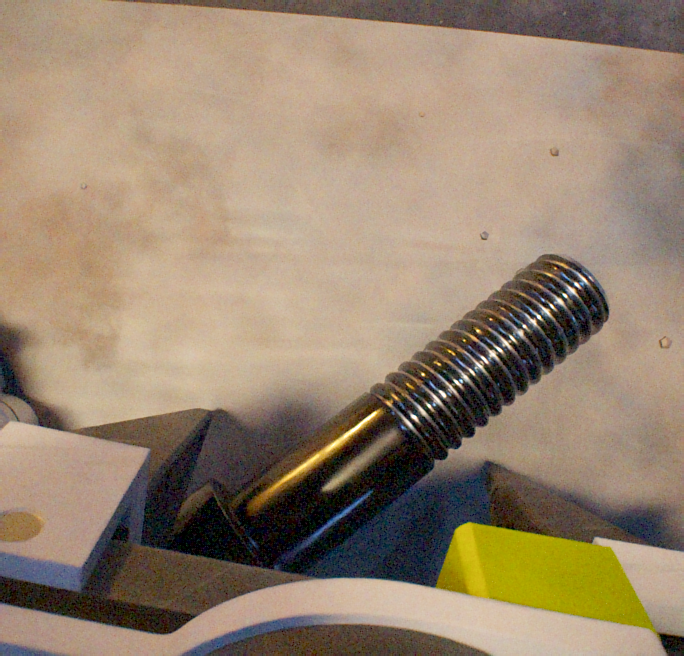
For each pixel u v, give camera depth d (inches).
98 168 7.13
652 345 7.56
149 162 7.18
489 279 7.43
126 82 7.22
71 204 7.07
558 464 7.35
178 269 7.13
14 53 7.13
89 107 7.17
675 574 3.87
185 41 7.32
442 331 7.34
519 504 5.48
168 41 7.30
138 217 7.13
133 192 7.14
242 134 7.30
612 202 7.64
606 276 7.57
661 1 45.93
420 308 7.34
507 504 5.76
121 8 7.28
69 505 3.28
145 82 7.24
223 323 7.13
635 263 7.61
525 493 5.75
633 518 7.38
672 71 7.85
